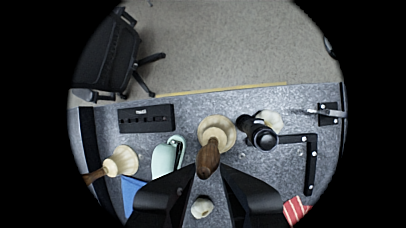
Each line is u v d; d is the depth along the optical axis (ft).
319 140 0.739
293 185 0.778
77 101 4.443
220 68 3.459
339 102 0.702
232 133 0.788
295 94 0.754
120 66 2.271
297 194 0.775
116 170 0.797
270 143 0.350
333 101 0.711
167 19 3.640
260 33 3.236
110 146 0.999
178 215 0.270
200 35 3.502
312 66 3.053
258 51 3.274
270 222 0.167
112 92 2.351
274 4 3.110
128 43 2.289
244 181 0.260
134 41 2.455
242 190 0.220
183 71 3.631
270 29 3.185
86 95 1.943
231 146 0.814
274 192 0.202
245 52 3.331
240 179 0.273
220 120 0.789
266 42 3.225
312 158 0.707
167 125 0.834
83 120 0.902
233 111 0.822
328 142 0.728
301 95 0.748
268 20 3.177
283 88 0.765
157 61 3.748
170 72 3.696
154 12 3.701
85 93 1.945
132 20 2.179
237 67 3.385
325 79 3.006
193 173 0.398
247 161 0.822
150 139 0.929
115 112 0.972
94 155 0.971
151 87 3.817
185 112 0.875
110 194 1.040
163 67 3.725
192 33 3.536
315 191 0.750
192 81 3.602
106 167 0.769
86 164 0.873
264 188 0.219
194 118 0.866
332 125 0.719
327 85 0.714
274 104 0.779
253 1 3.204
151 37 3.750
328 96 0.717
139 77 3.449
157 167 0.641
